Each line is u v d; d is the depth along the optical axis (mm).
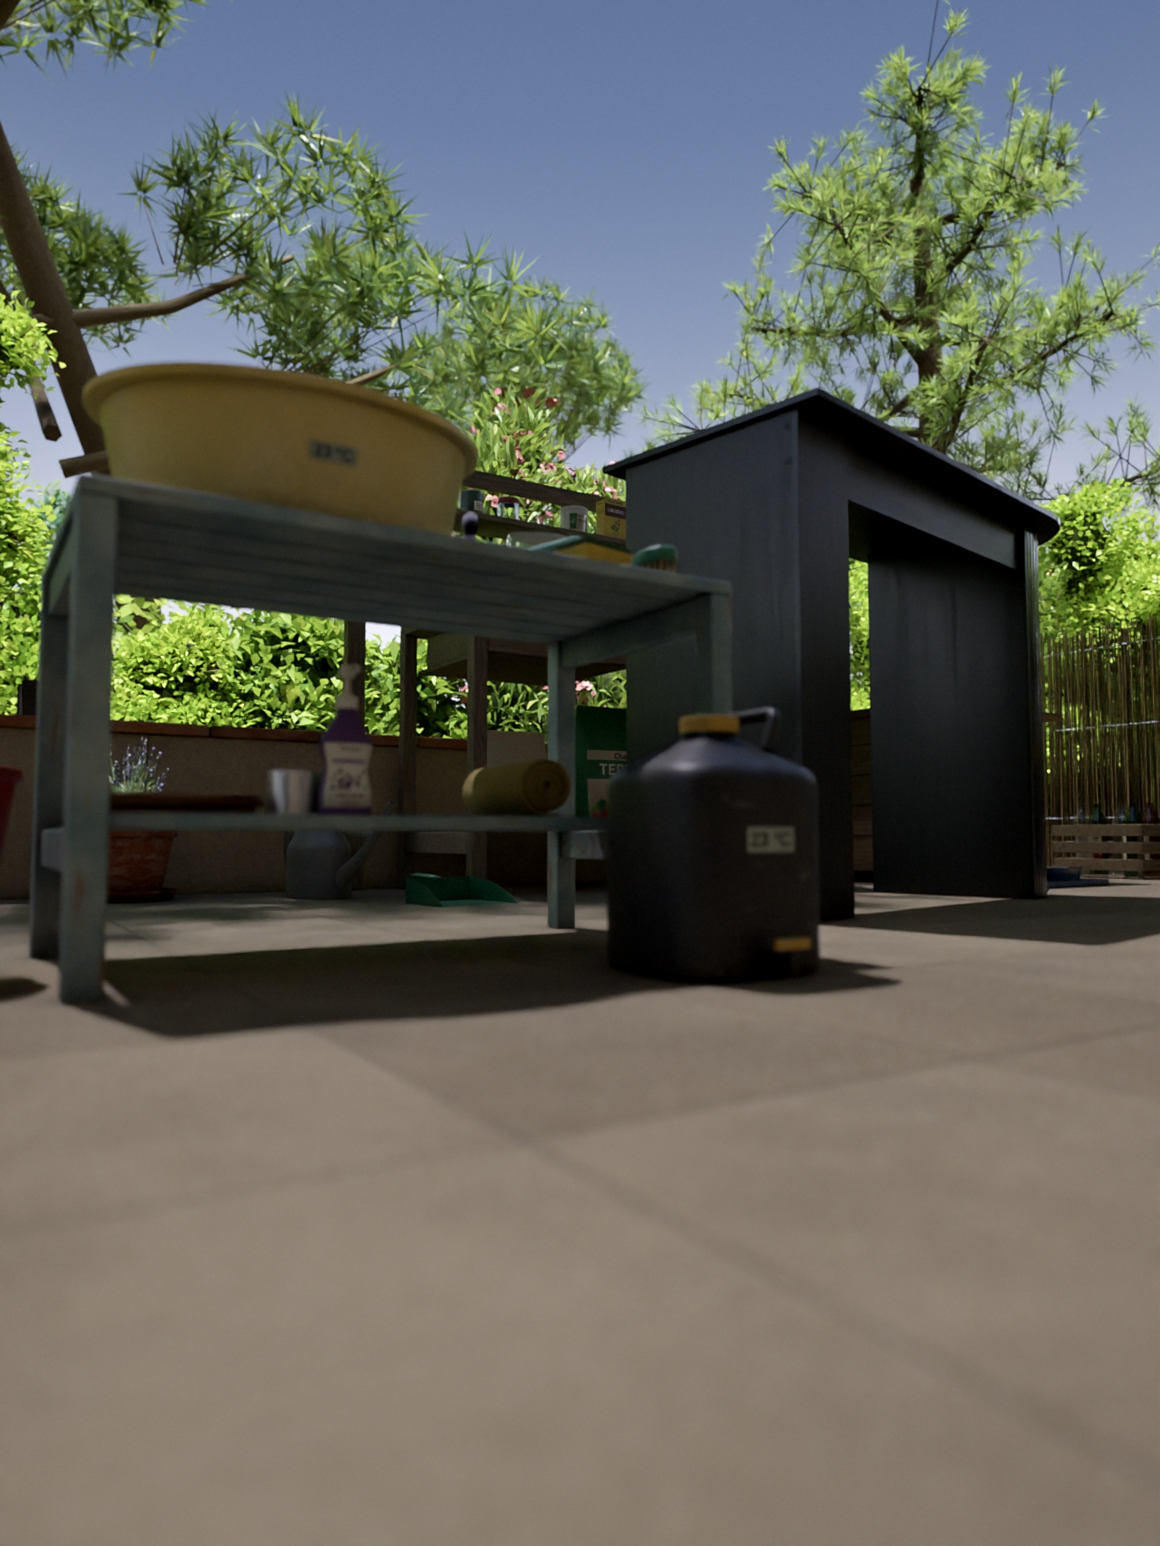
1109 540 4874
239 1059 790
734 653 2135
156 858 2641
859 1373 329
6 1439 294
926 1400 314
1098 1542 251
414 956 1455
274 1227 452
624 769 1315
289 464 1282
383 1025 931
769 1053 811
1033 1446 290
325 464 1301
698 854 1190
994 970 1309
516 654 2932
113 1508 264
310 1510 263
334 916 2165
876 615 3098
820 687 2057
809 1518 260
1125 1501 266
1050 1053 812
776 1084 710
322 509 1304
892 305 7643
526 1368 332
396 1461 283
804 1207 476
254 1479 275
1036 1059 791
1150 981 1211
